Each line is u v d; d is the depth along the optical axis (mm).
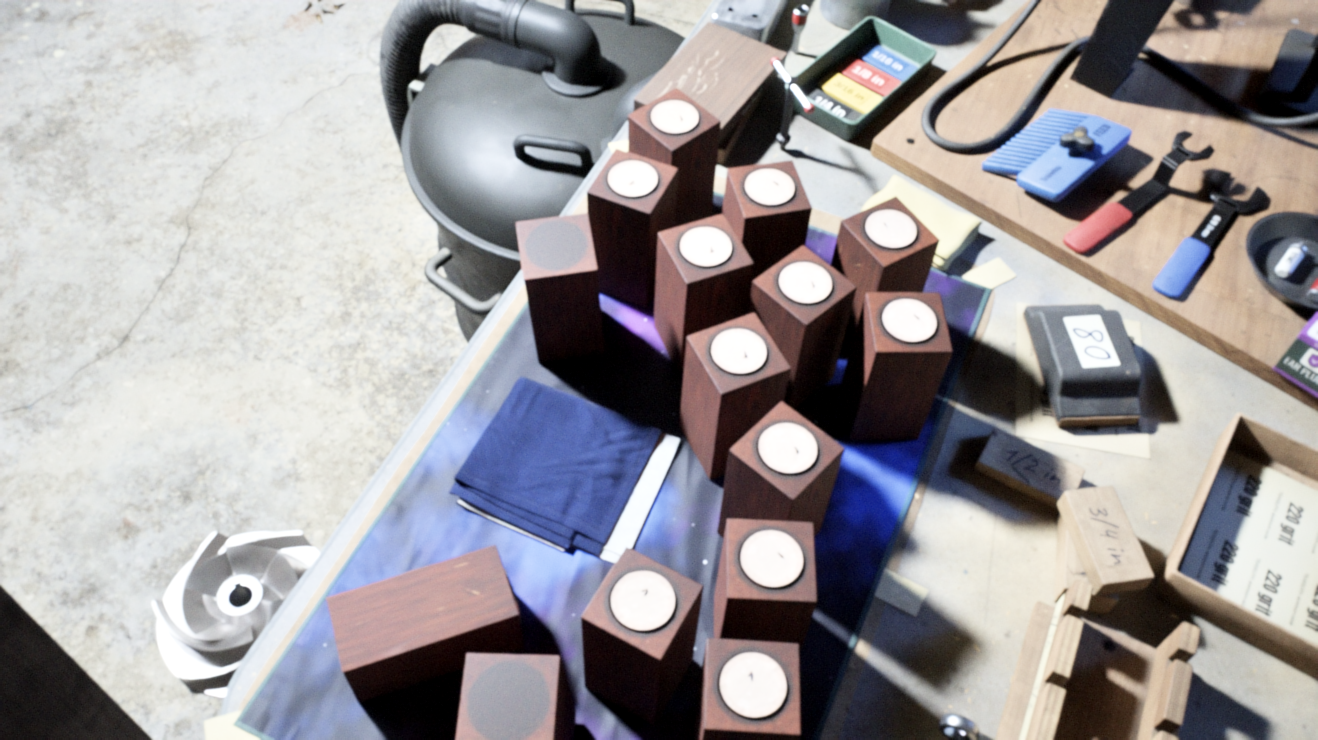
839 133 1107
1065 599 795
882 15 1208
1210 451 915
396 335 2103
